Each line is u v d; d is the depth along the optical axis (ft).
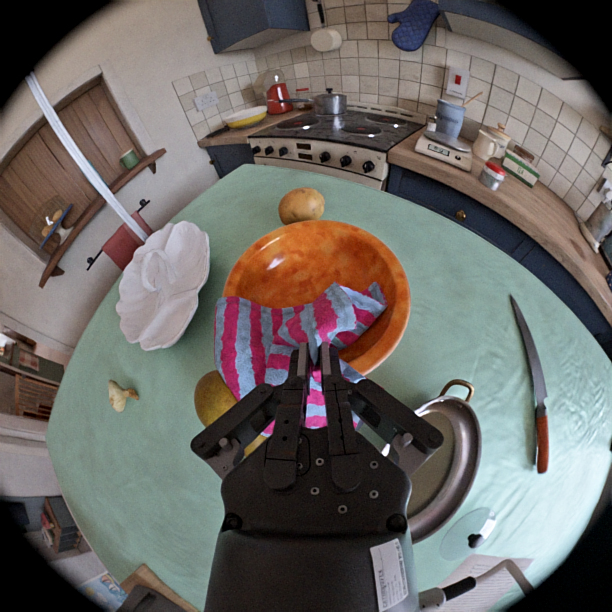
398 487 0.172
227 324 0.714
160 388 0.824
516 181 1.070
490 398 0.593
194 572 0.303
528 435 0.437
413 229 1.060
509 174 1.134
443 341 0.755
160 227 3.074
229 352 0.627
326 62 1.639
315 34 1.046
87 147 1.202
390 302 0.737
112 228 2.232
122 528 0.376
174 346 0.922
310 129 1.768
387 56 1.150
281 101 1.868
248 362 0.616
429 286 0.882
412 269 0.937
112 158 1.726
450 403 0.590
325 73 1.857
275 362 0.607
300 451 0.244
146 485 0.572
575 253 0.608
